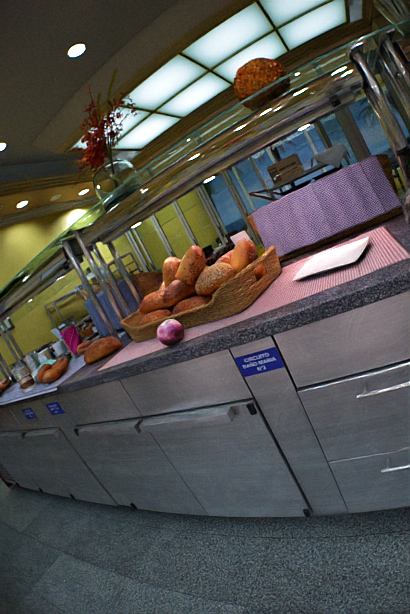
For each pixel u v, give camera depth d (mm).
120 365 1064
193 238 6237
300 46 3811
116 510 1695
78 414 1349
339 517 1045
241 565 1039
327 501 973
